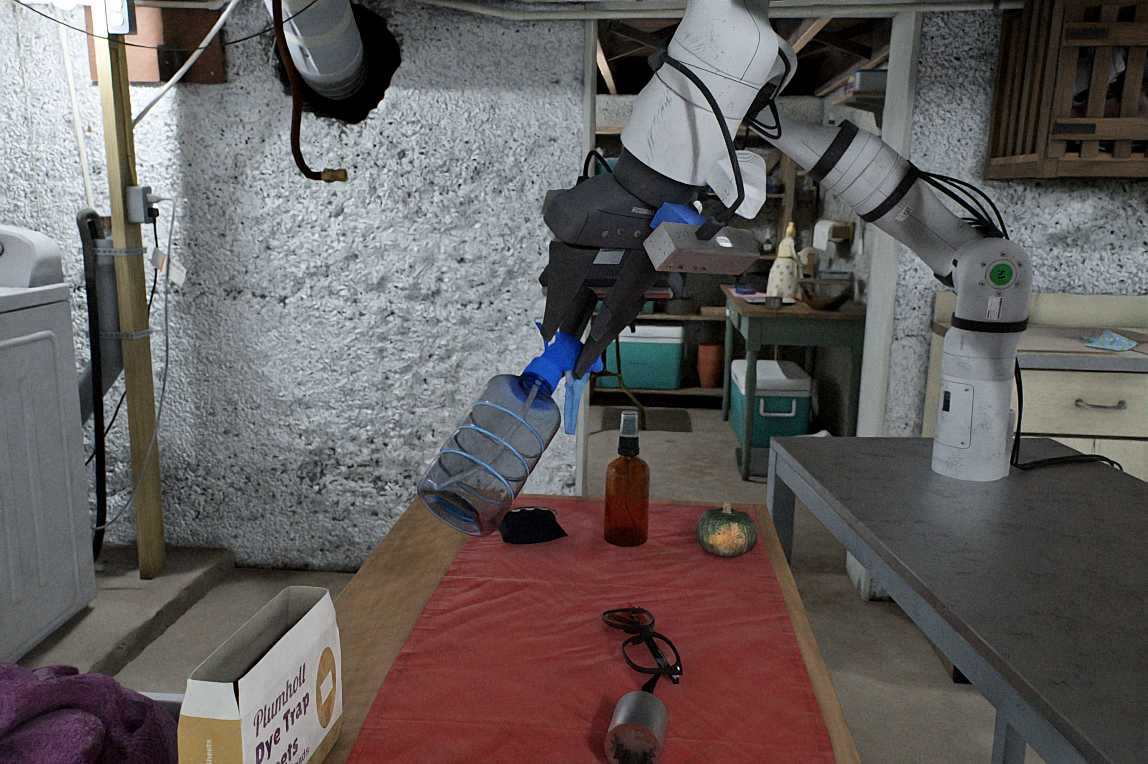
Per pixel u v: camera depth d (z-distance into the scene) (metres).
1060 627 0.849
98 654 2.409
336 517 3.060
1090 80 2.220
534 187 2.797
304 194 2.856
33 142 2.899
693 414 5.431
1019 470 1.336
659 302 5.674
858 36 4.398
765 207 5.614
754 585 1.006
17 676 1.376
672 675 0.798
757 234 5.649
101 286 2.695
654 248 0.629
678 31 0.624
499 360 2.913
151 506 2.839
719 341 5.798
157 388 3.028
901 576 0.998
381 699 0.768
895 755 2.155
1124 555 1.025
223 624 2.729
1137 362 2.175
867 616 2.858
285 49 1.528
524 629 0.895
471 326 2.899
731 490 4.044
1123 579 0.960
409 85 2.772
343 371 2.961
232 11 2.771
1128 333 2.455
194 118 2.843
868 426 2.953
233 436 3.044
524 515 1.113
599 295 0.886
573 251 0.678
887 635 2.738
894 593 1.013
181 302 2.956
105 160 2.885
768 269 5.685
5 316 2.232
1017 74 2.488
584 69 2.713
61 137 2.888
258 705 0.582
